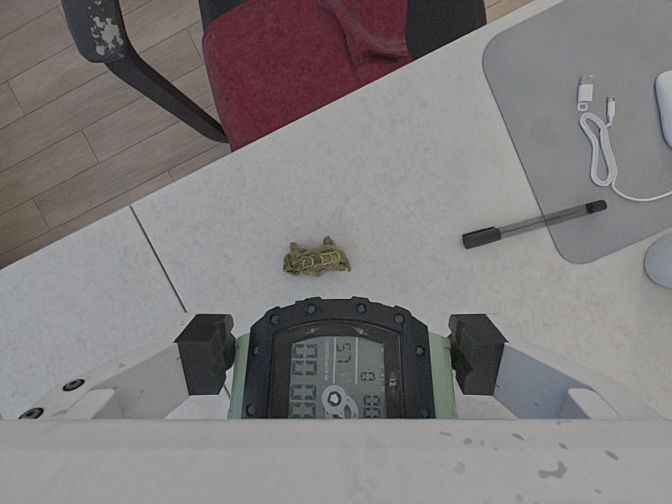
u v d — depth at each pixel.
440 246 0.332
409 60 0.540
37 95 1.057
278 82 0.550
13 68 1.050
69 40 1.036
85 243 0.343
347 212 0.331
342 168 0.327
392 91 0.318
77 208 1.092
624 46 0.306
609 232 0.324
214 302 0.346
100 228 0.341
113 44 0.354
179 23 1.019
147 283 0.346
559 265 0.331
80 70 1.044
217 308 0.346
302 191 0.331
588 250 0.326
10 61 1.048
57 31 1.034
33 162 1.081
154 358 0.075
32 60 1.046
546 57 0.309
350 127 0.323
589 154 0.317
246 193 0.333
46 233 1.105
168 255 0.342
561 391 0.070
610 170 0.315
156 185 1.075
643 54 0.306
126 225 0.340
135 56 0.388
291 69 0.548
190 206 0.336
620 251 0.327
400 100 0.319
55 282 0.349
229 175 0.331
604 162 0.317
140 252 0.342
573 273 0.331
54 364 0.359
